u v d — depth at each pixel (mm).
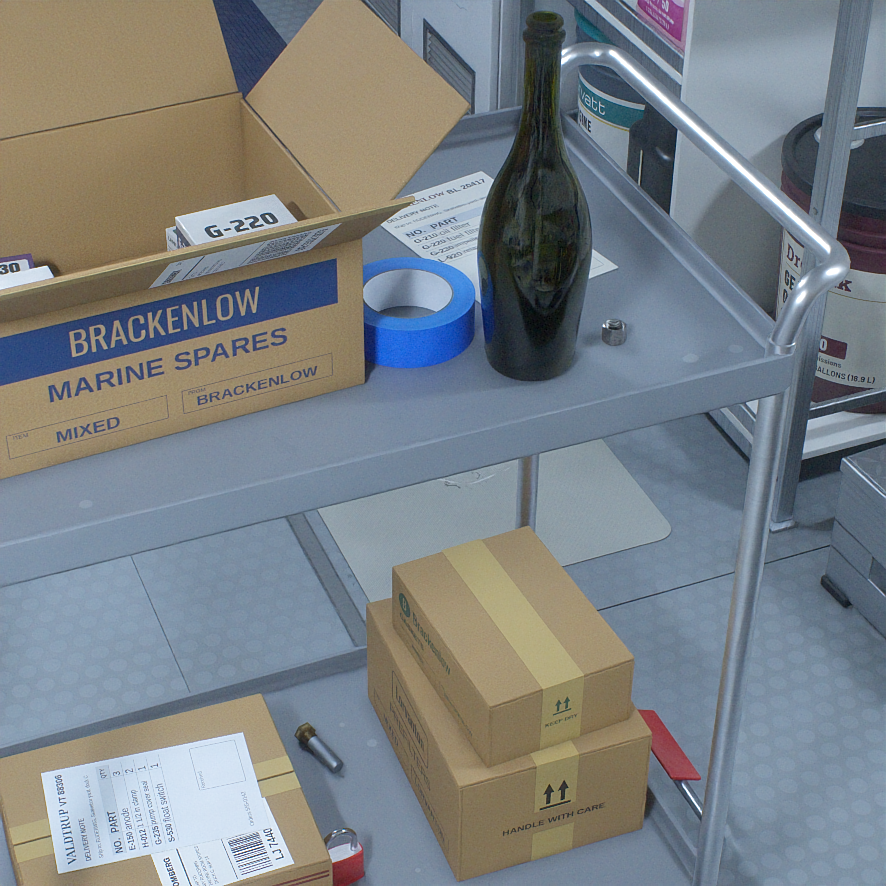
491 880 2031
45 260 1686
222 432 1520
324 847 1911
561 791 2001
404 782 2143
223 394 1516
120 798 1959
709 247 2894
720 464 2867
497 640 1982
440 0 3437
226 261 1398
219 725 2046
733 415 2799
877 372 2754
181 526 1426
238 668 2504
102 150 1650
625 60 1870
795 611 2604
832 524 2755
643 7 2828
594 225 1786
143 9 1661
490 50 3275
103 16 1648
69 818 1937
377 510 2769
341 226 1389
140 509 1406
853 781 2353
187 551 2694
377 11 3787
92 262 1709
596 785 2017
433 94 1505
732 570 2671
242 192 1737
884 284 2656
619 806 2052
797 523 2747
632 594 2629
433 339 1582
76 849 1904
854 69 2319
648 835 2084
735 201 2862
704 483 2830
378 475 1474
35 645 2536
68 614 2586
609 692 1976
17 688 2471
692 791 2164
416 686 2054
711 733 2417
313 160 1576
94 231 1692
